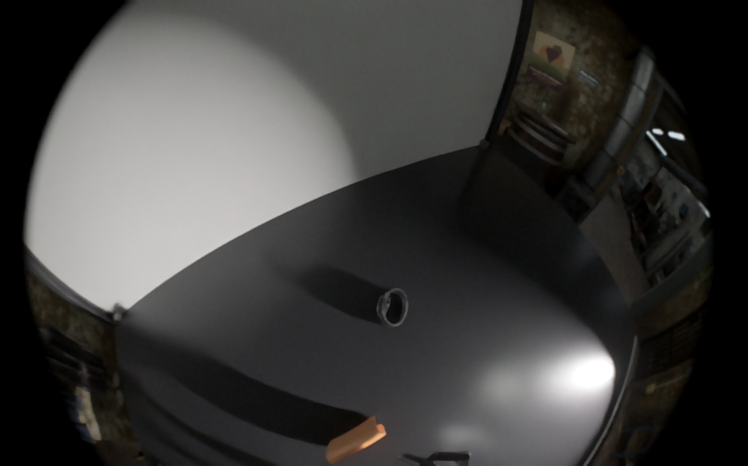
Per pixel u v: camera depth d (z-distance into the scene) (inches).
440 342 14.63
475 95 21.86
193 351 12.60
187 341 12.99
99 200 5.43
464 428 10.39
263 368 12.94
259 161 15.44
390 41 11.76
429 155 28.08
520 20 10.10
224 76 8.10
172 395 9.40
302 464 8.60
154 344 11.78
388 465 8.95
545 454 6.55
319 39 9.47
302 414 11.21
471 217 22.00
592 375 10.06
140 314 13.13
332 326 15.30
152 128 6.79
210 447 7.53
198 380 11.17
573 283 17.02
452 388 12.47
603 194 42.20
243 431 9.48
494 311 15.89
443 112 22.22
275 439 9.63
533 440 8.14
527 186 26.82
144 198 9.53
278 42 8.24
